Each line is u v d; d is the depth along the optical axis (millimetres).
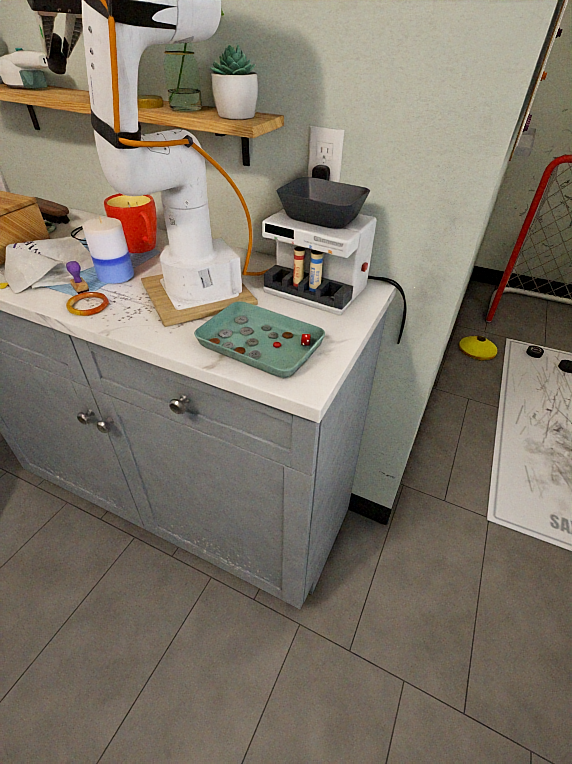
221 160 946
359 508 1492
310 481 789
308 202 747
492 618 1267
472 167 748
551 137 2260
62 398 1055
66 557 1381
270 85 812
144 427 960
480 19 638
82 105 874
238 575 1227
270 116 819
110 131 574
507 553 1418
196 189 724
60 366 949
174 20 526
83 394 981
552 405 1949
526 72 649
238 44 796
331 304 829
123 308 836
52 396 1073
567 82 2117
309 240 768
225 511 1033
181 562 1372
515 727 1081
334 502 1147
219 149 933
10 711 1088
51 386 1028
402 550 1416
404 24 677
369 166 819
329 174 849
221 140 919
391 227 868
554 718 1097
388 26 687
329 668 1162
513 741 1061
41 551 1395
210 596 1295
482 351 2195
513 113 682
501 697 1125
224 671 1153
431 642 1215
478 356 2191
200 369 702
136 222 957
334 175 852
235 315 816
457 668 1170
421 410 1115
